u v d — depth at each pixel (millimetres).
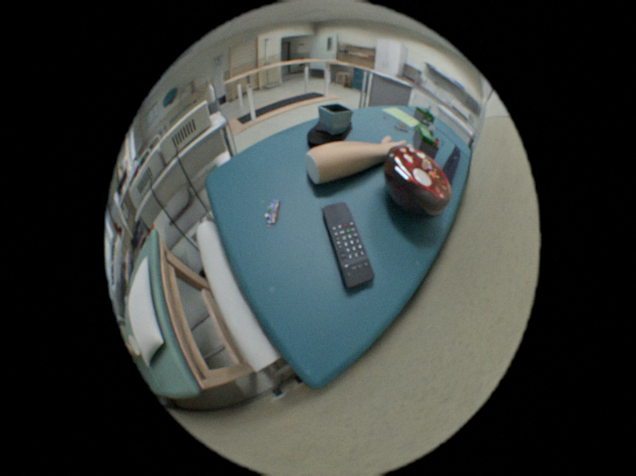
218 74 1813
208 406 457
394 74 1801
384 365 231
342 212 358
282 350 257
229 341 682
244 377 708
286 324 276
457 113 1297
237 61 1858
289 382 663
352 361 253
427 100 1724
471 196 437
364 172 451
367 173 449
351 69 2836
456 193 459
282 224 366
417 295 413
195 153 453
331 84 3257
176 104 1370
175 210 639
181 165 406
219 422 187
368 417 111
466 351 77
